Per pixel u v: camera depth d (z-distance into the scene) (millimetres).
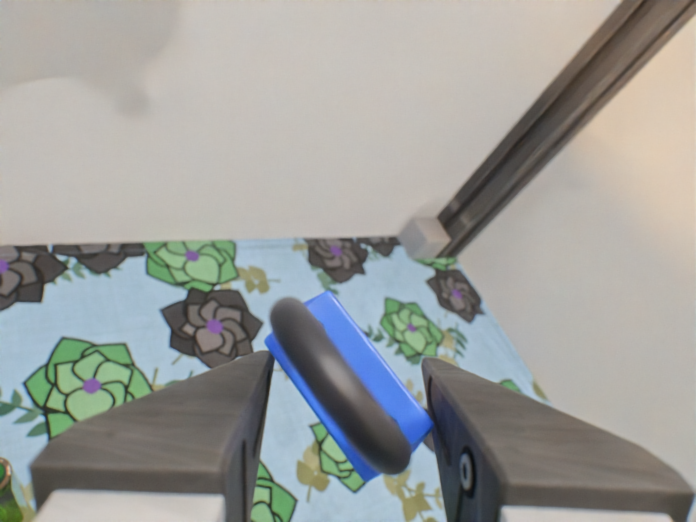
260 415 110
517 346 564
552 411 93
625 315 470
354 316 484
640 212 456
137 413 83
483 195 544
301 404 397
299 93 365
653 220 448
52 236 380
